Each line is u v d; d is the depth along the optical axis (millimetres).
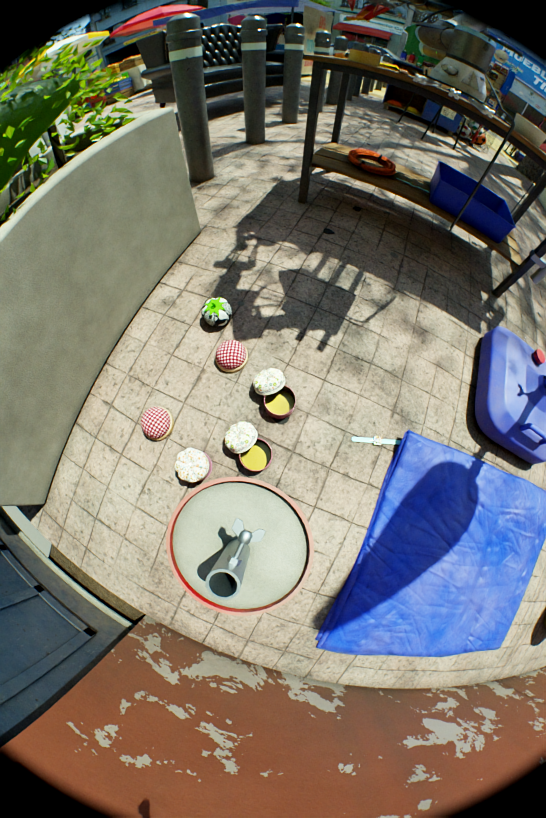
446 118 1295
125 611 574
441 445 664
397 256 851
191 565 434
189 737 206
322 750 231
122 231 520
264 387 645
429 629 550
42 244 328
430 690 473
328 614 576
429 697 431
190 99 499
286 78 806
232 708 329
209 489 471
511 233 733
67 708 135
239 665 502
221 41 635
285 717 335
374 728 306
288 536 454
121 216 485
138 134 342
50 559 589
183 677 378
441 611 566
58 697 167
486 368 687
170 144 447
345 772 157
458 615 559
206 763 150
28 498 525
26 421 473
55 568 549
